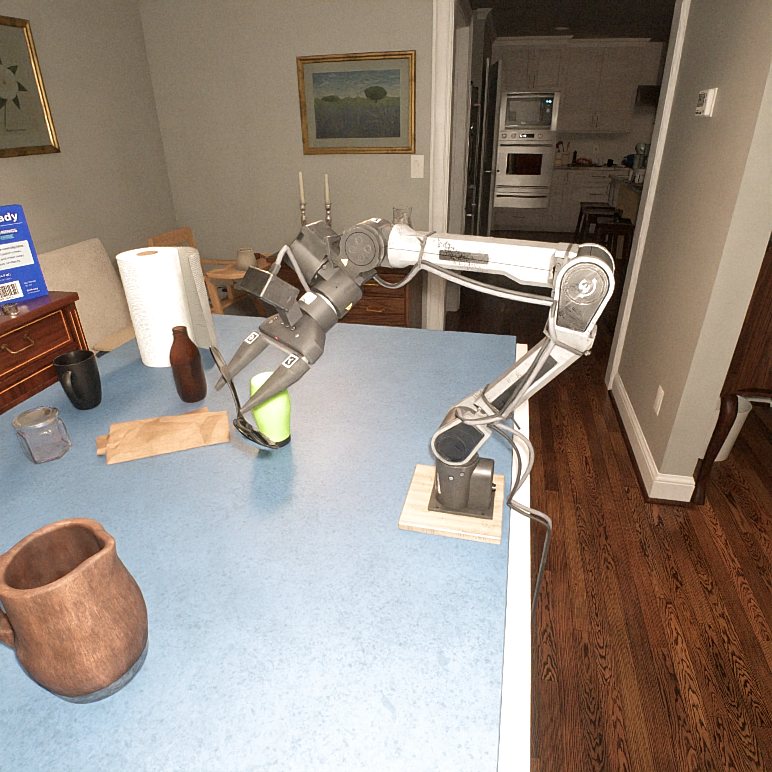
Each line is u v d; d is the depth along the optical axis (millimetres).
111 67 2424
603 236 5563
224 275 2512
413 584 664
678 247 2025
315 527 763
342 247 642
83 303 2190
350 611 628
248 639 593
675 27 2136
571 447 2436
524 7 4574
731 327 1701
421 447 948
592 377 3100
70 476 880
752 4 1463
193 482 863
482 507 766
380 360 1299
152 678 548
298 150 2720
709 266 1699
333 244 697
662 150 2318
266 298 605
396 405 1090
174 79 2685
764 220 1528
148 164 2775
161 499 824
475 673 551
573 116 6672
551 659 1463
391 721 507
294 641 591
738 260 1599
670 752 1218
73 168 2281
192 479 871
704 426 1888
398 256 628
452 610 627
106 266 2346
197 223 3056
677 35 2111
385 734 495
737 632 1514
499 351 1338
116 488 850
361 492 834
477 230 6379
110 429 983
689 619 1565
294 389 1164
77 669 480
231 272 2581
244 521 776
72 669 478
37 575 525
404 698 528
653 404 2179
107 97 2426
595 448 2424
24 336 1596
